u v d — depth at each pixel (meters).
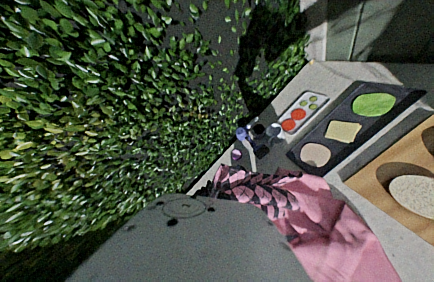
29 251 0.610
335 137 0.444
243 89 0.664
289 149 0.544
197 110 0.614
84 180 0.516
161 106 0.521
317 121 0.515
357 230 0.311
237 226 0.061
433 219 0.263
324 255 0.325
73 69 0.329
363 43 0.467
